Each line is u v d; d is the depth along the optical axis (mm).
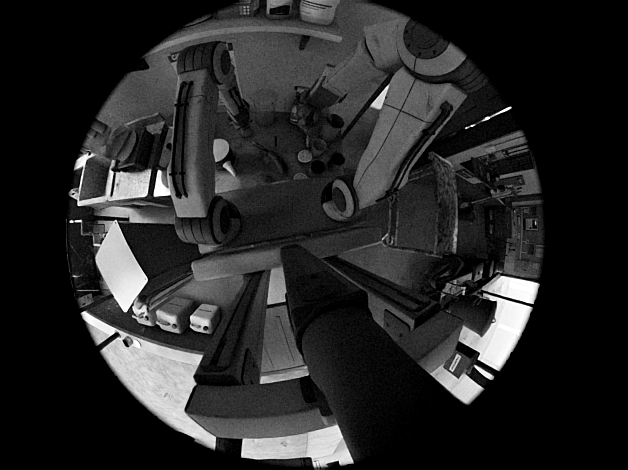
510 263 1812
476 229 2384
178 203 223
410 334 96
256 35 265
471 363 548
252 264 338
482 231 2487
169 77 328
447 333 77
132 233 604
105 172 661
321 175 813
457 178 1402
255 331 171
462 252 2225
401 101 123
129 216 1173
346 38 283
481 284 1796
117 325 704
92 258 933
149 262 639
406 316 117
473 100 519
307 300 84
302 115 472
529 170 501
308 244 361
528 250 1293
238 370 87
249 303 203
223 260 325
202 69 132
